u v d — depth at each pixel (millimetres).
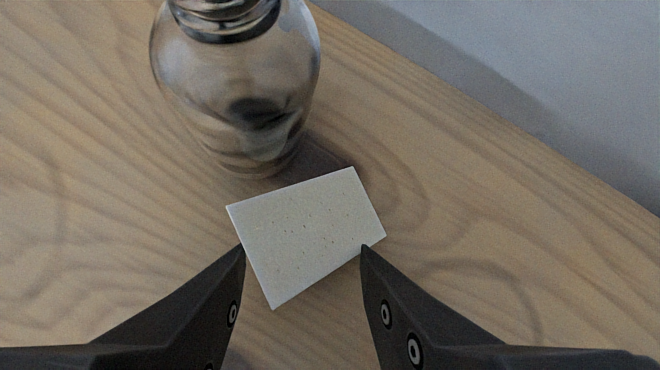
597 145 171
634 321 147
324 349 130
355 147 145
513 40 144
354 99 149
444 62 179
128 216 130
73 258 125
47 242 125
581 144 177
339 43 153
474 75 176
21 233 125
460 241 144
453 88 156
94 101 136
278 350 128
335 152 144
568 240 149
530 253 146
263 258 98
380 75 152
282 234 105
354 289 135
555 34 131
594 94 145
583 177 156
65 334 121
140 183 133
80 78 137
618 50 122
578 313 144
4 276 121
